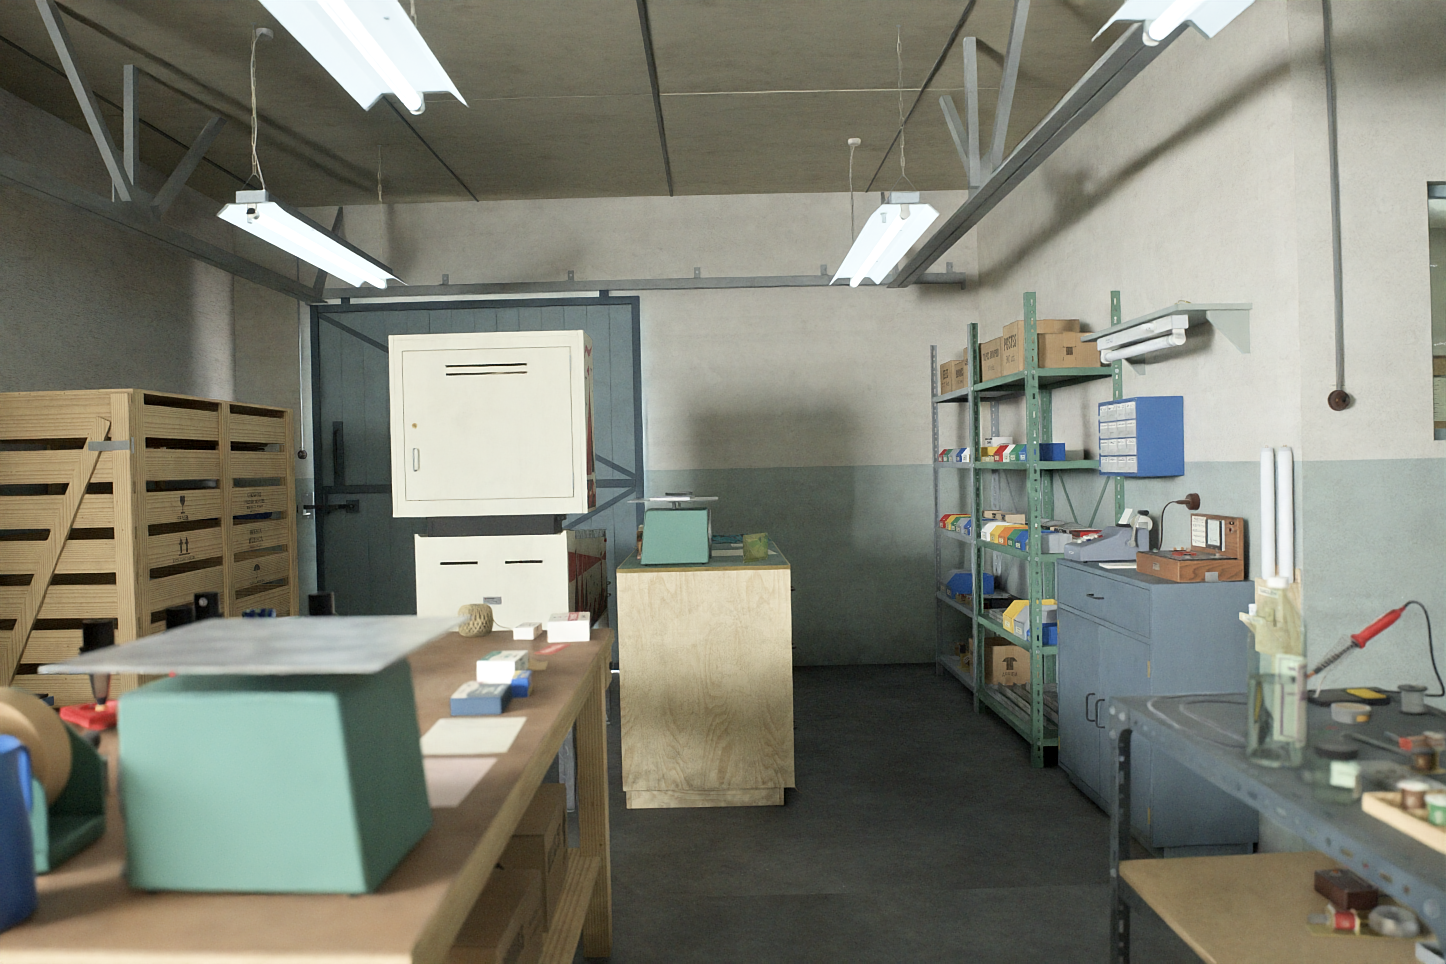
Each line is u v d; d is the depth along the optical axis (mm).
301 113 4640
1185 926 1683
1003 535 4675
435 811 1256
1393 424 2818
